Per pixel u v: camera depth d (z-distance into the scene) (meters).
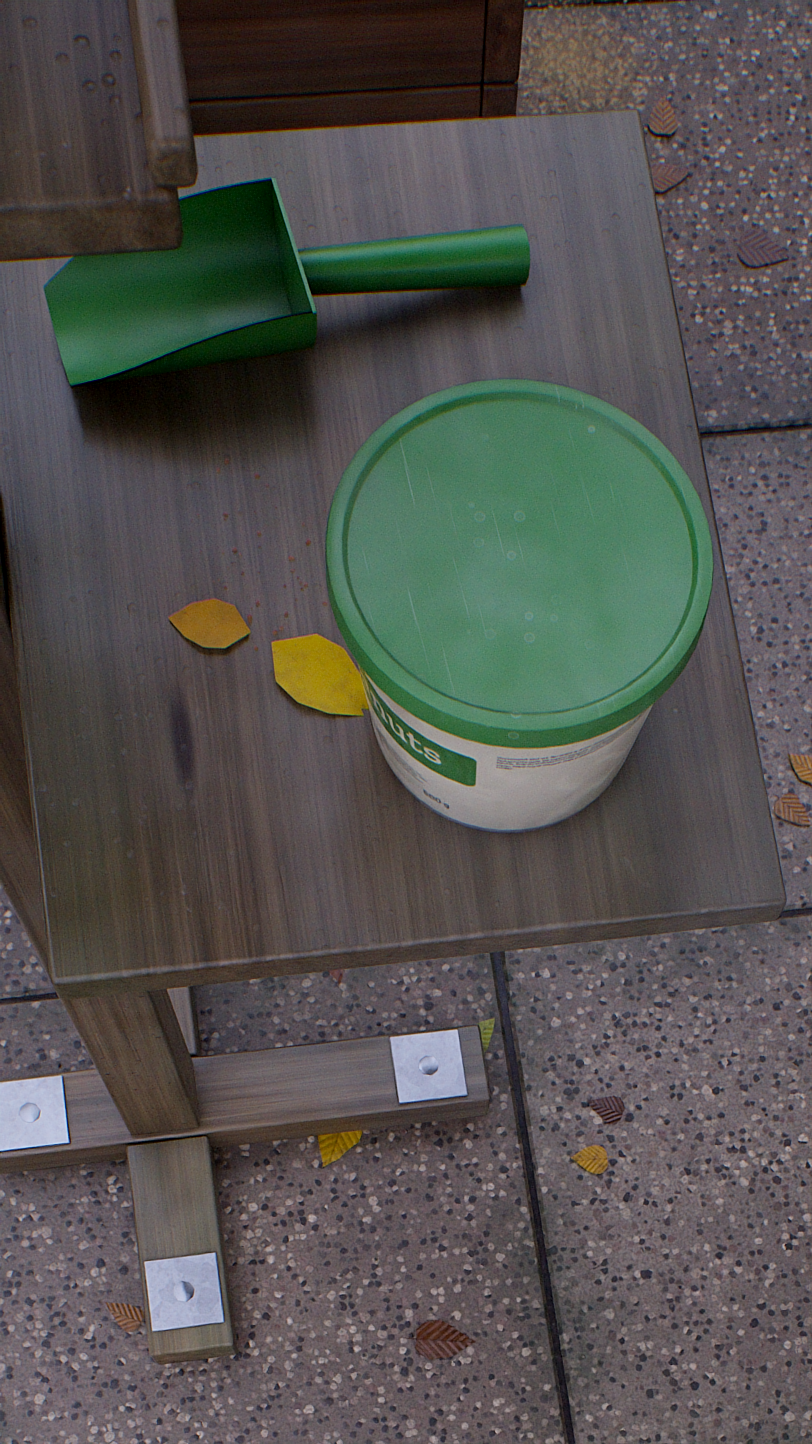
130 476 0.702
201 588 0.696
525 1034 1.454
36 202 0.405
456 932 0.677
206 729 0.685
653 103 1.631
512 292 0.731
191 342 0.713
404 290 0.712
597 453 0.603
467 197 0.738
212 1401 1.378
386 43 1.005
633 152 0.748
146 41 0.398
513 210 0.739
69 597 0.691
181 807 0.678
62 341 0.705
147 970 0.666
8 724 0.768
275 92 1.025
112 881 0.670
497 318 0.728
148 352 0.709
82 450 0.703
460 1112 1.417
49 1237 1.392
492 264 0.712
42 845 0.671
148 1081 1.247
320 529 0.704
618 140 0.749
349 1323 1.397
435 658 0.585
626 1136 1.444
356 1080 1.388
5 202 0.404
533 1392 1.399
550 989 1.463
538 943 0.693
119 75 0.412
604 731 0.594
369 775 0.687
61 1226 1.394
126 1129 1.366
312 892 0.676
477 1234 1.419
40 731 0.679
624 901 0.685
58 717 0.681
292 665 0.691
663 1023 1.465
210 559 0.698
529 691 0.585
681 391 0.729
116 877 0.671
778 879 0.692
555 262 0.736
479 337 0.726
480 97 1.050
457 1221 1.420
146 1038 1.164
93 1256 1.391
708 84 1.639
